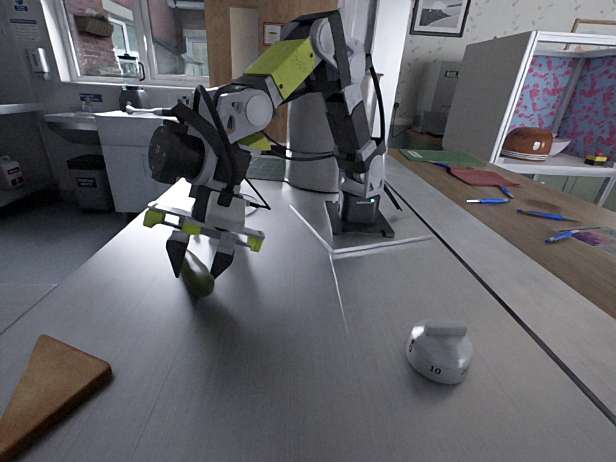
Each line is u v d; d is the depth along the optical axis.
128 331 0.367
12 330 0.360
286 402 0.295
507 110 1.691
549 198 0.935
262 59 0.419
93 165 2.666
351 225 0.636
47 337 0.338
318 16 0.415
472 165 1.310
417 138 2.576
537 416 0.295
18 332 0.357
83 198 2.798
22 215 2.762
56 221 2.685
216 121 0.275
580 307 0.450
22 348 0.337
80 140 2.670
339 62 0.439
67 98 2.740
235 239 0.432
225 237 0.428
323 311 0.416
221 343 0.357
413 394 0.309
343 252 0.567
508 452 0.264
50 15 2.528
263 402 0.294
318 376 0.323
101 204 2.826
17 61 2.609
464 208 0.816
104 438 0.258
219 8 2.283
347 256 0.555
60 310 0.394
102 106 2.773
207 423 0.273
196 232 0.410
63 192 3.119
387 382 0.321
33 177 3.051
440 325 0.323
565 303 0.457
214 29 2.341
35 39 2.540
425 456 0.257
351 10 2.342
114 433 0.262
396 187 0.956
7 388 0.294
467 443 0.269
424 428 0.279
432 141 2.457
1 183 2.653
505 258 0.574
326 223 0.661
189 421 0.274
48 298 0.413
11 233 2.450
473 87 1.999
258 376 0.320
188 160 0.353
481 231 0.681
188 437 0.262
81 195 2.785
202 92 0.291
